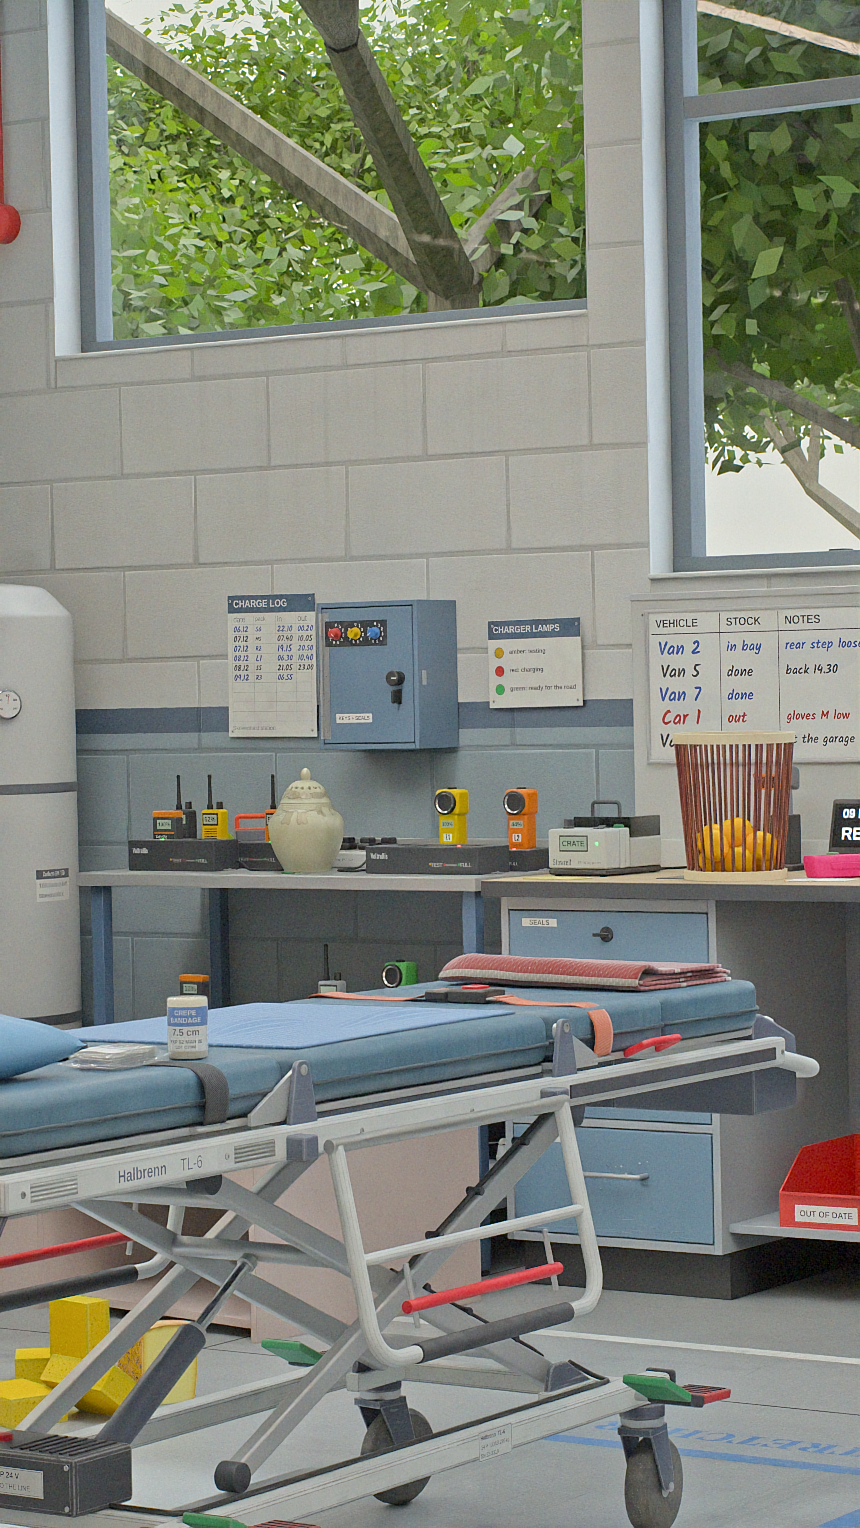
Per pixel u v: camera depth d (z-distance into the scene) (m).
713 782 7.848
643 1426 5.509
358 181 46.842
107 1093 4.485
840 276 14.034
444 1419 6.500
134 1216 5.143
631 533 8.415
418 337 8.722
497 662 8.605
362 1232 7.501
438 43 47.228
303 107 46.897
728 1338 7.249
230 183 38.529
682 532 8.456
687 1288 7.754
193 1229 8.067
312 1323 5.486
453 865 8.168
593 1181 7.816
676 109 8.435
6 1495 4.727
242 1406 5.474
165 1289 5.259
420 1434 5.842
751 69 14.392
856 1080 8.098
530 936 7.887
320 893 8.923
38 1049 4.507
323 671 8.693
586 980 5.691
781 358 15.454
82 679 9.310
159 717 9.178
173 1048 4.736
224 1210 8.131
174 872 8.550
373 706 8.619
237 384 9.018
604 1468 6.065
